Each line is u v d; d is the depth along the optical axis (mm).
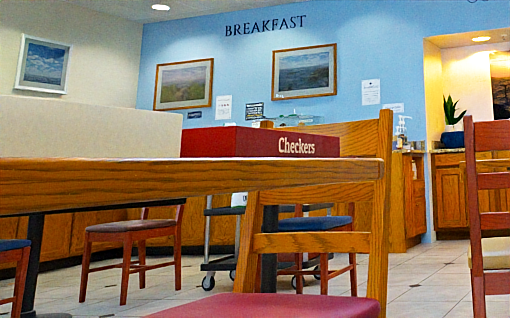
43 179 331
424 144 5768
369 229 5105
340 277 3970
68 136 425
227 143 582
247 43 6676
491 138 1581
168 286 3990
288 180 591
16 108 389
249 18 6754
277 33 6597
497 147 1571
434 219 5678
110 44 6647
